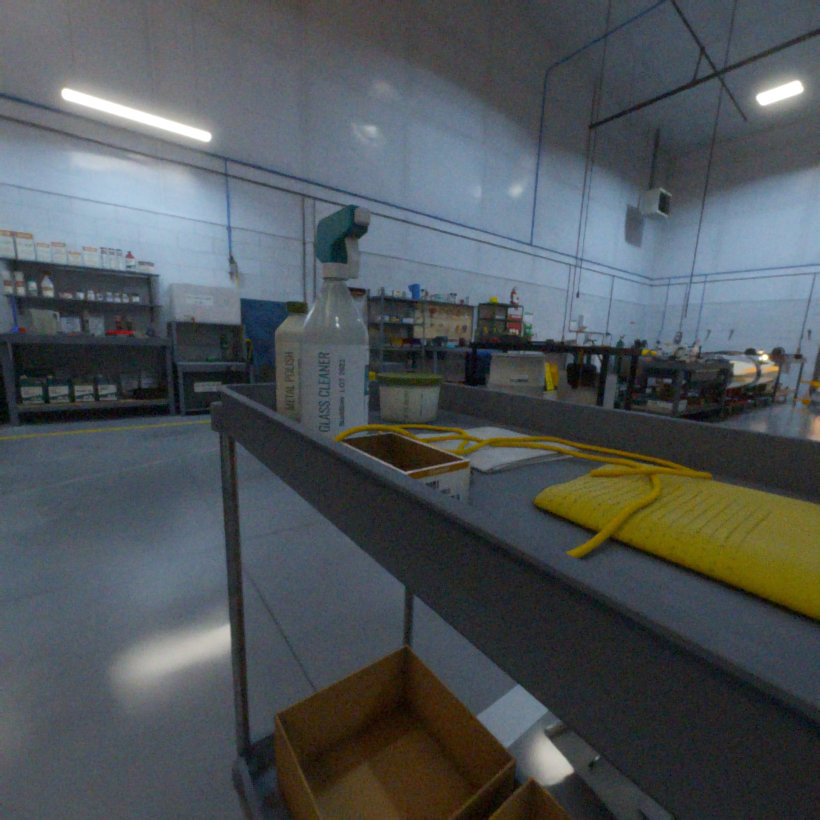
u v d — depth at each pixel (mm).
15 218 4160
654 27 7799
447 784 760
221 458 639
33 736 965
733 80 8905
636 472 389
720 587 237
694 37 7578
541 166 8820
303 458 356
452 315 7891
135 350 4970
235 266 5485
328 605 1481
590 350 3988
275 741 730
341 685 801
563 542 285
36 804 828
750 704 108
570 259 10037
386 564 255
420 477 307
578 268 10308
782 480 399
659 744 128
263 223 5606
